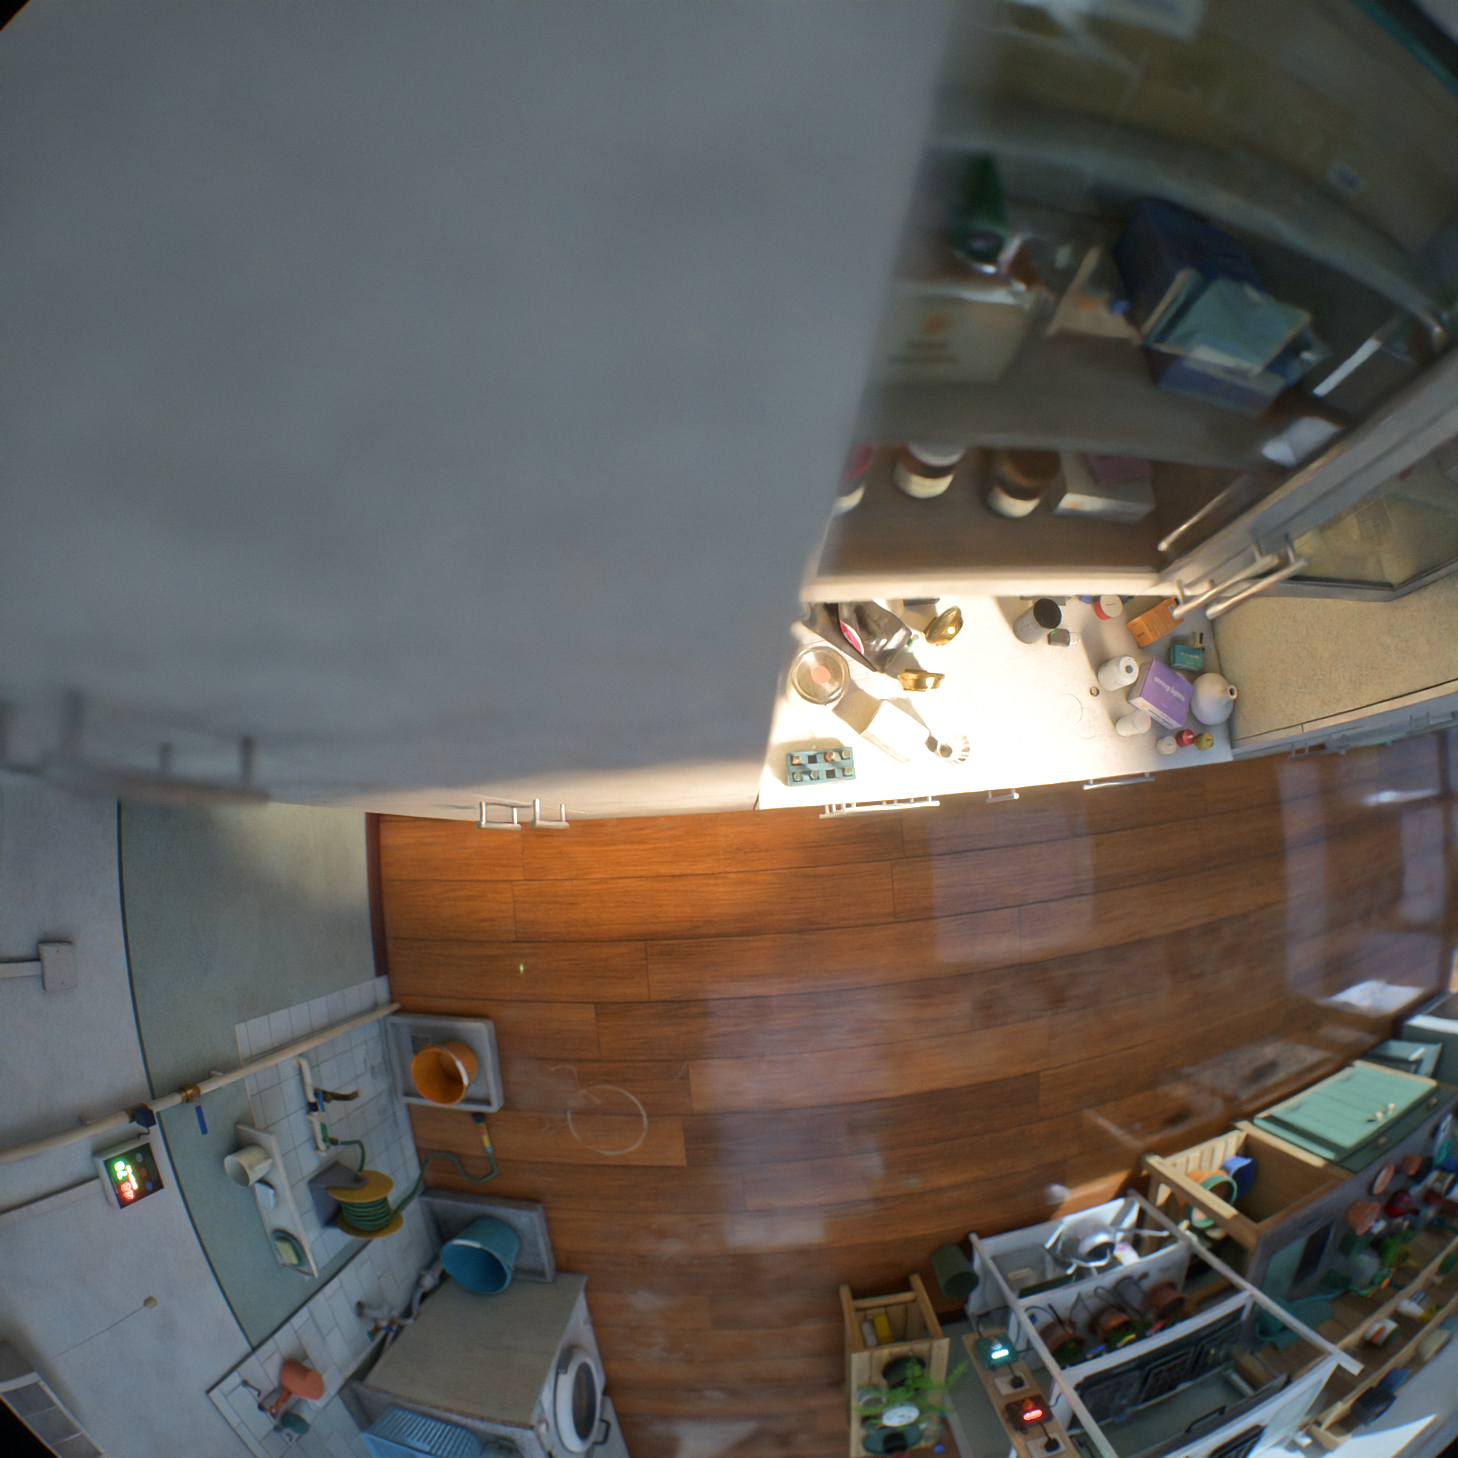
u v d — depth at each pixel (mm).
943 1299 1814
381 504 126
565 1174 1920
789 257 74
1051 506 766
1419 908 2032
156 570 129
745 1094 1982
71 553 106
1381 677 822
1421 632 710
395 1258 1520
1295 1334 820
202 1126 915
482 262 69
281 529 127
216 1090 1060
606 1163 1932
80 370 57
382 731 382
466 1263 1689
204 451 91
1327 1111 1601
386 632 206
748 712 403
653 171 59
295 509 120
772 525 158
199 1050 1047
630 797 1111
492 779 702
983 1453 970
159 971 988
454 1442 855
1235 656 1276
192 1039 1035
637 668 283
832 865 2111
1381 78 92
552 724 399
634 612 213
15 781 216
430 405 97
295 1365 791
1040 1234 1785
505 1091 1973
